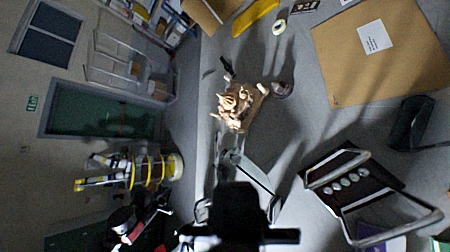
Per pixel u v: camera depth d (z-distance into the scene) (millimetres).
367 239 150
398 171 228
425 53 210
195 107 2235
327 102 331
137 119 2950
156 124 3321
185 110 2502
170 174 2230
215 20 697
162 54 3439
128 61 2721
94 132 2292
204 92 773
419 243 192
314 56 365
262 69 493
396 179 217
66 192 1799
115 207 2263
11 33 1418
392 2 246
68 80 1927
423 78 212
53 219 1642
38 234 1495
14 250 1297
